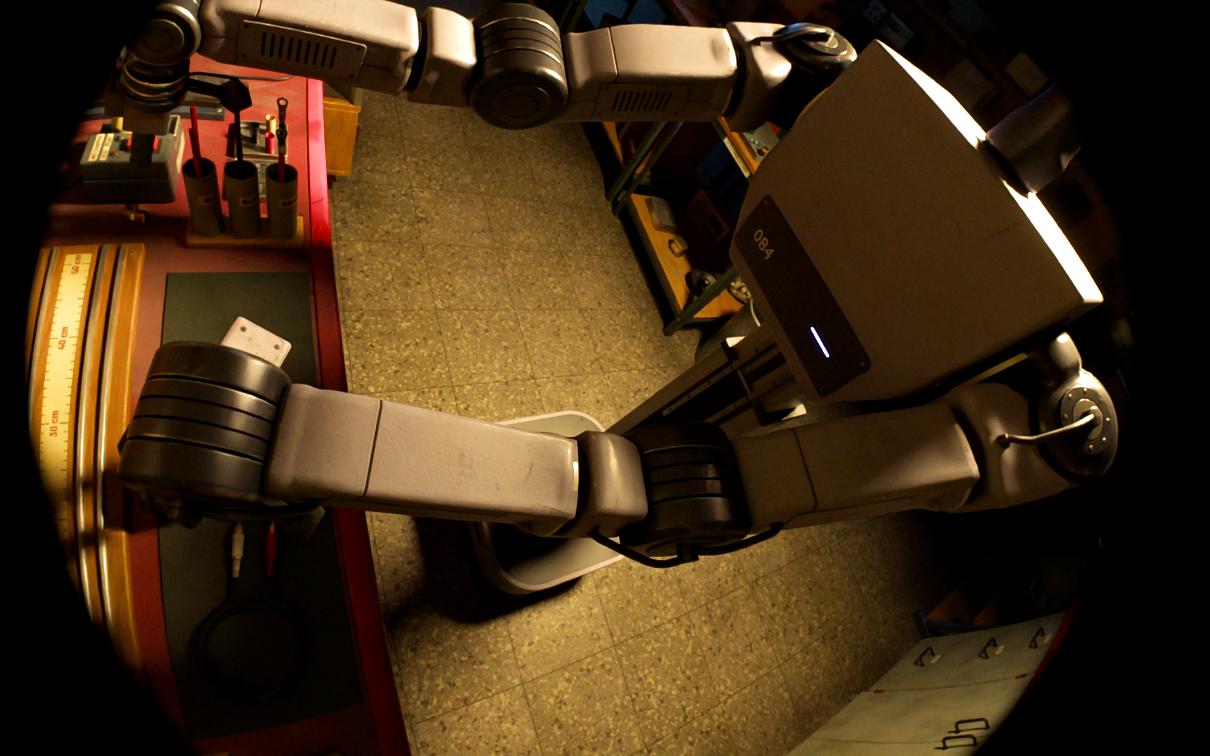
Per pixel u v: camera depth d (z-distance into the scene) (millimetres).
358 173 1819
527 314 1854
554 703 1236
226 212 599
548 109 473
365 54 384
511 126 495
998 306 340
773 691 1531
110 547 371
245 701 367
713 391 862
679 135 2299
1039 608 2057
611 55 455
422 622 1199
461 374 1602
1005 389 346
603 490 309
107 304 464
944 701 1264
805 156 467
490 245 1942
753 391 785
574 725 1228
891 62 383
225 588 415
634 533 334
